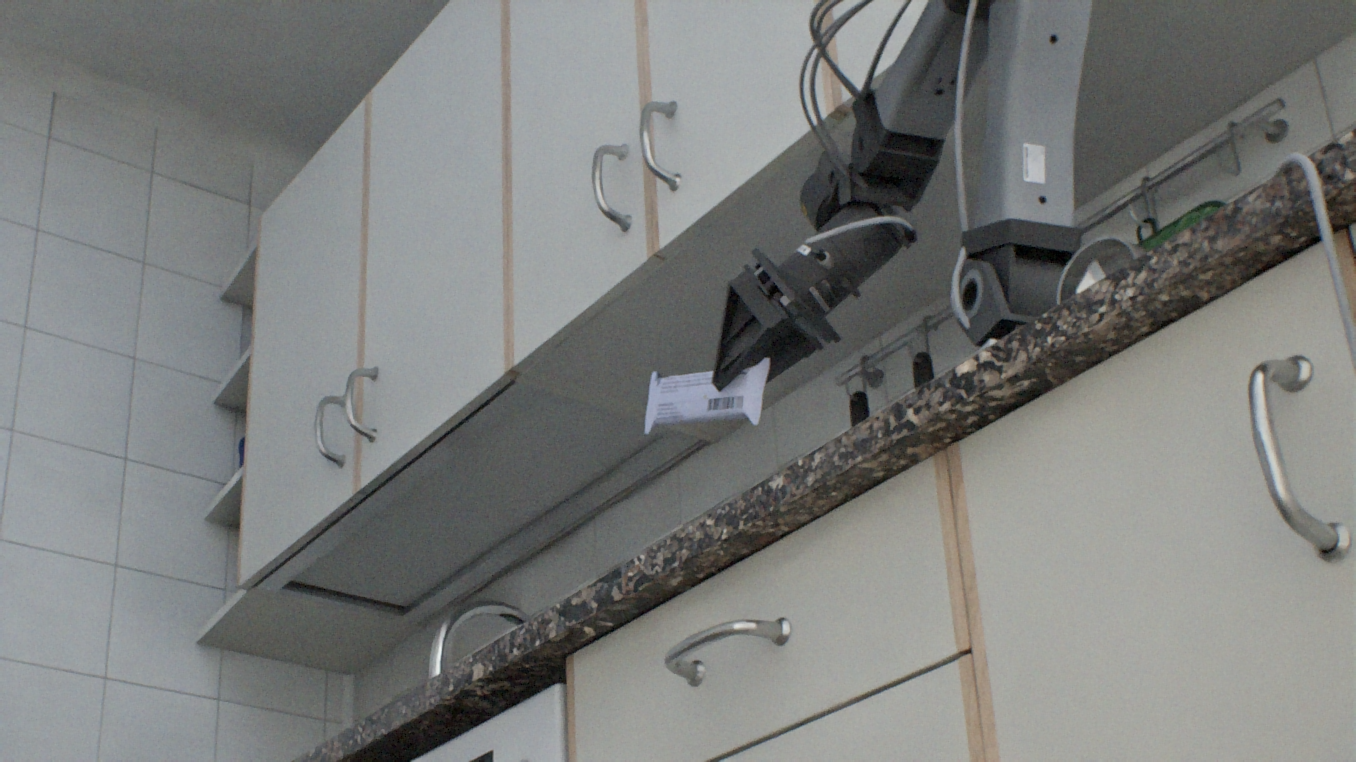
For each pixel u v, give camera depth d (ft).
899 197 5.259
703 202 6.430
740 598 4.453
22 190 10.556
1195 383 3.410
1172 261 3.392
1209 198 5.903
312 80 11.108
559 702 5.024
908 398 3.938
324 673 10.445
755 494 4.327
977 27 4.768
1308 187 3.167
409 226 8.548
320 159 9.741
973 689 3.715
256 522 9.343
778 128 6.137
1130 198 6.021
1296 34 5.565
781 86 6.178
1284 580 3.147
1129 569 3.443
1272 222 3.216
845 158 5.494
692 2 6.806
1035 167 4.362
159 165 11.162
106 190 10.878
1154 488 3.436
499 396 7.568
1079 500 3.590
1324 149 3.156
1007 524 3.742
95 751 9.508
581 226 7.141
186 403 10.622
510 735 5.192
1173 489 3.397
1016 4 4.370
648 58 6.988
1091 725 3.436
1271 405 3.107
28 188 10.584
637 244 6.749
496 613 7.983
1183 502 3.371
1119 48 5.618
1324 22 5.517
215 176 11.367
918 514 3.978
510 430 7.922
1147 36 5.569
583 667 4.984
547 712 5.051
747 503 4.346
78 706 9.550
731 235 6.519
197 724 9.886
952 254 6.641
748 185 6.256
